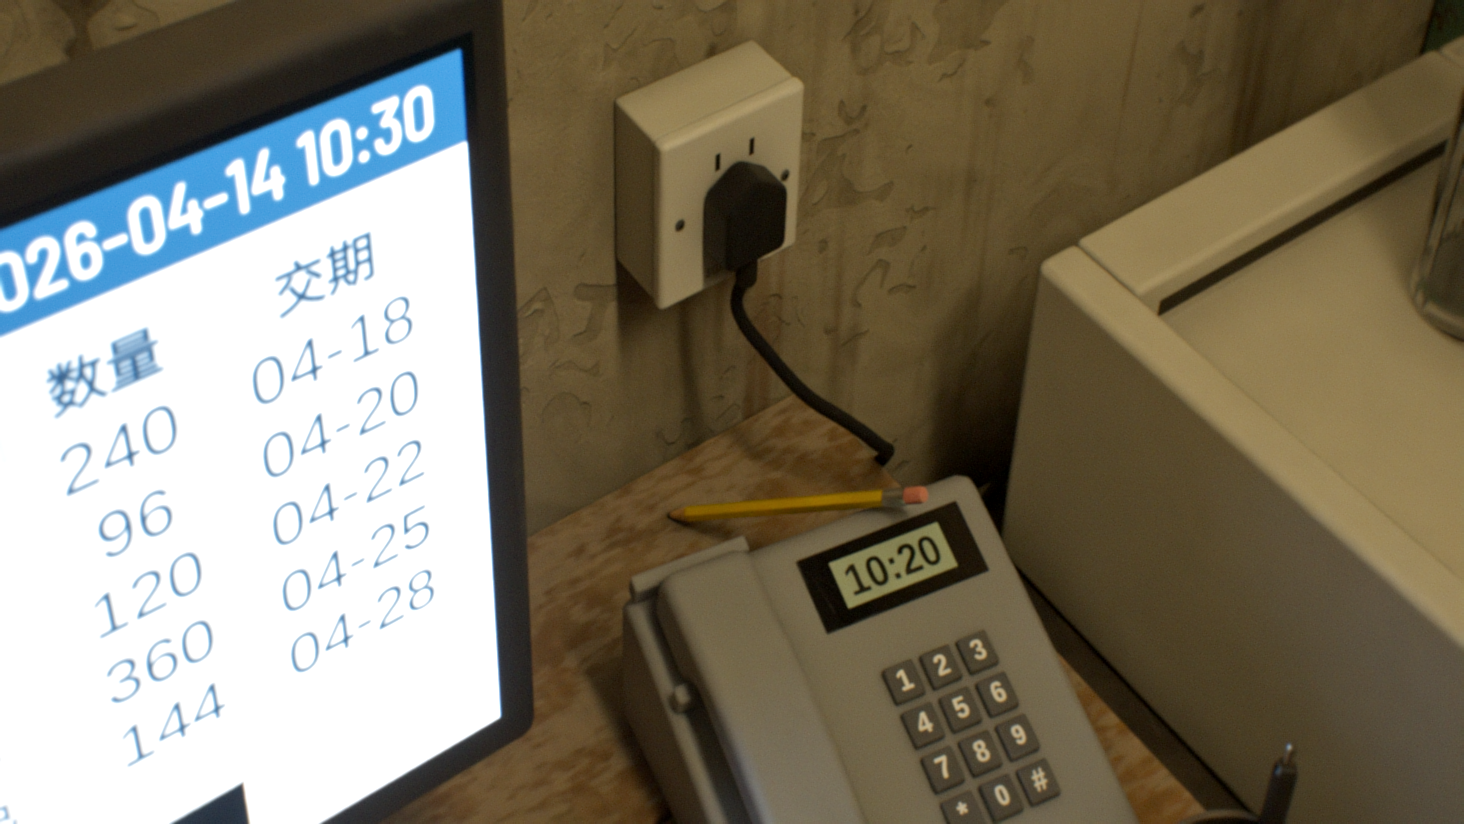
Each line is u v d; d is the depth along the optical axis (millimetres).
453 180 654
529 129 977
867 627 955
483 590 762
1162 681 1153
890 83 1122
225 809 735
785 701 887
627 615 946
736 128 996
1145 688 1169
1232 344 1129
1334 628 1019
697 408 1159
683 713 920
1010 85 1188
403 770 786
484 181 663
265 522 678
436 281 671
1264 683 1078
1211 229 1147
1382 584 981
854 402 1249
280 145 606
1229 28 1295
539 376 1066
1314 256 1182
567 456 1111
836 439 1129
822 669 941
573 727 990
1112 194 1308
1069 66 1213
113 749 687
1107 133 1271
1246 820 842
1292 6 1326
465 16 626
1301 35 1350
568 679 1010
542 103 974
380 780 781
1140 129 1291
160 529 652
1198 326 1139
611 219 1041
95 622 655
